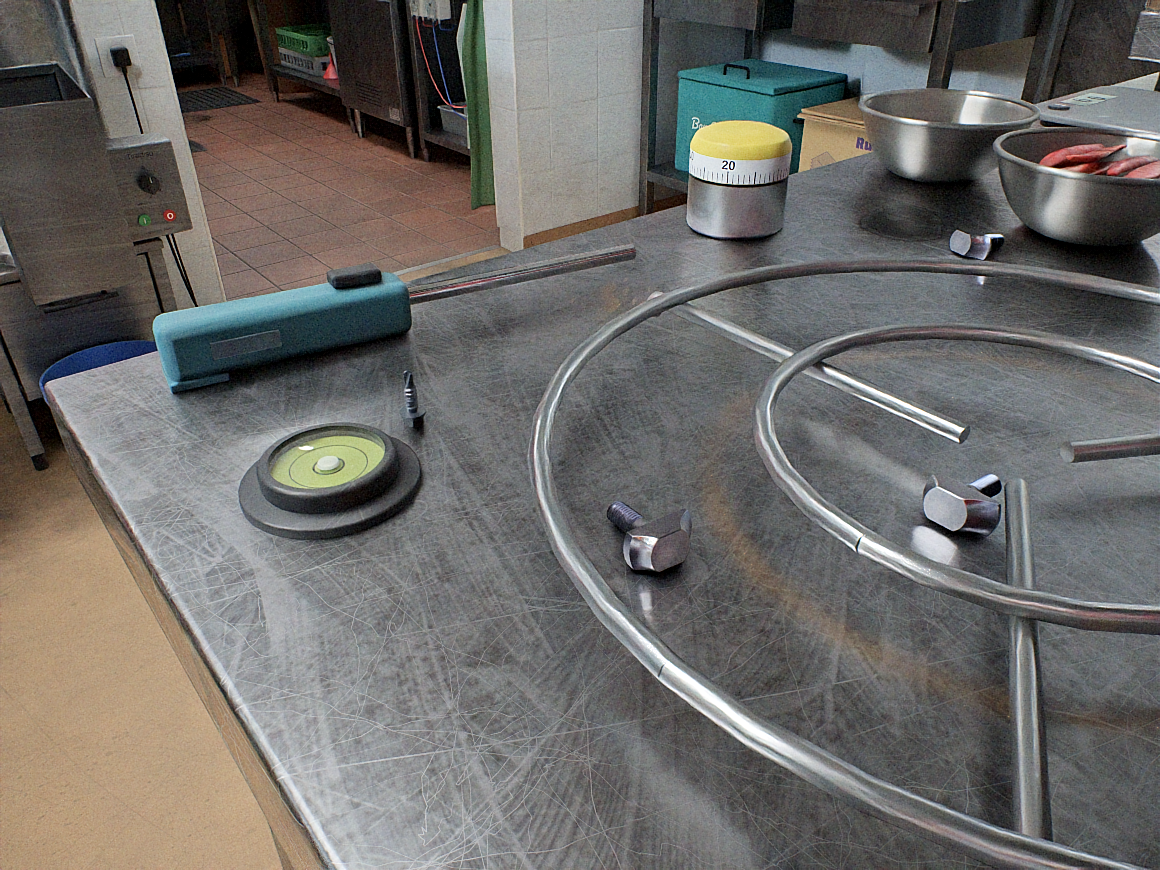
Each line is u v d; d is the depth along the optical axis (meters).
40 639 1.488
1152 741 0.227
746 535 0.301
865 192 0.631
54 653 1.461
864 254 0.527
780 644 0.258
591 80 2.868
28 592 1.589
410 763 0.224
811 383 0.392
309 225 3.303
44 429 2.071
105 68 2.006
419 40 3.773
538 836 0.207
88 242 1.605
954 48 2.129
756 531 0.303
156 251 1.885
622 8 2.829
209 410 0.378
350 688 0.246
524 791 0.217
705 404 0.377
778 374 0.347
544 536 0.302
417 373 0.405
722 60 3.190
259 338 0.399
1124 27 2.111
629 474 0.333
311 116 4.885
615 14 2.821
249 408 0.379
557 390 0.340
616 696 0.242
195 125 4.732
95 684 1.402
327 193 3.647
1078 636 0.259
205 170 3.969
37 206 1.532
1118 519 0.306
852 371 0.401
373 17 3.851
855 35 2.289
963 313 0.453
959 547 0.294
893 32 2.205
